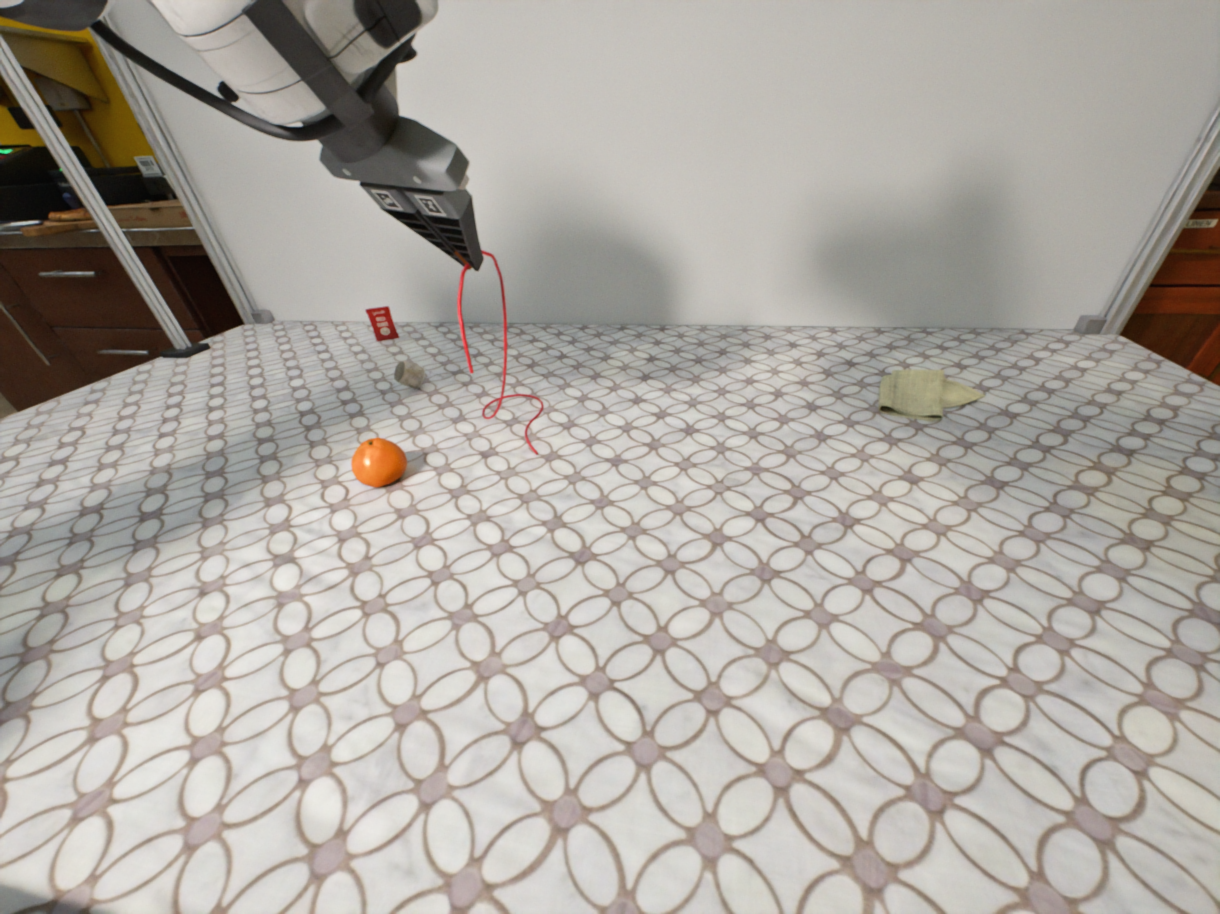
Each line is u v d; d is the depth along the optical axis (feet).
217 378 2.803
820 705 1.050
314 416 2.334
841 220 2.709
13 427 2.383
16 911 0.819
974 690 1.062
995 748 0.962
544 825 0.888
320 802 0.936
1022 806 0.879
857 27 2.238
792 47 2.316
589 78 2.520
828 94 2.397
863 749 0.972
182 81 0.869
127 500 1.816
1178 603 1.226
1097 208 2.485
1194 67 2.133
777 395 2.299
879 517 1.547
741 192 2.710
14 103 5.502
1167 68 2.149
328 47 0.812
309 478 1.885
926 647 1.155
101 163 5.742
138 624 1.321
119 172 5.277
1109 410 2.043
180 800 0.950
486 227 3.061
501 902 0.800
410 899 0.808
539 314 3.351
